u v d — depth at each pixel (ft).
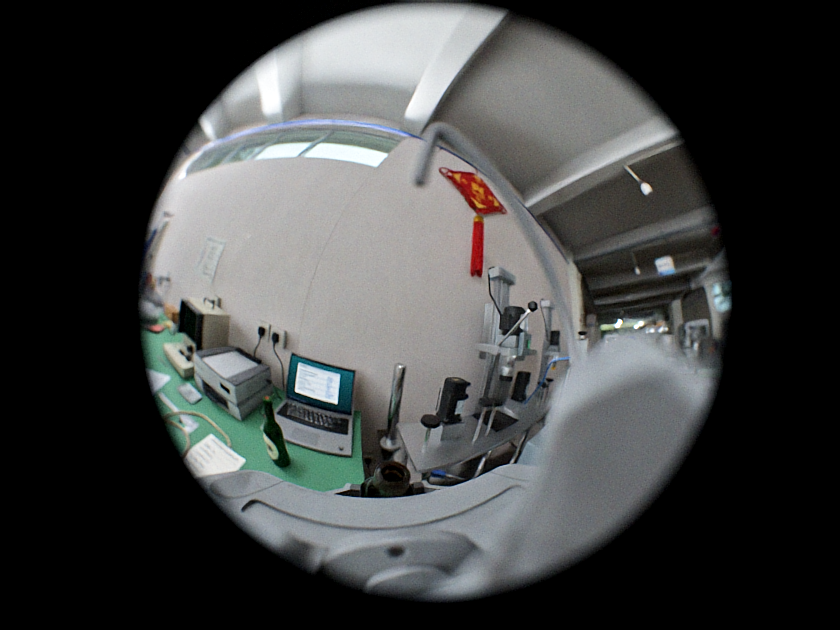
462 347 2.750
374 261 2.228
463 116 2.555
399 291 2.359
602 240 5.221
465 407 2.615
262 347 1.156
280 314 1.423
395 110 2.339
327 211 1.891
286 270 1.522
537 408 1.542
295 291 1.590
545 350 2.857
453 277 2.859
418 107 1.856
